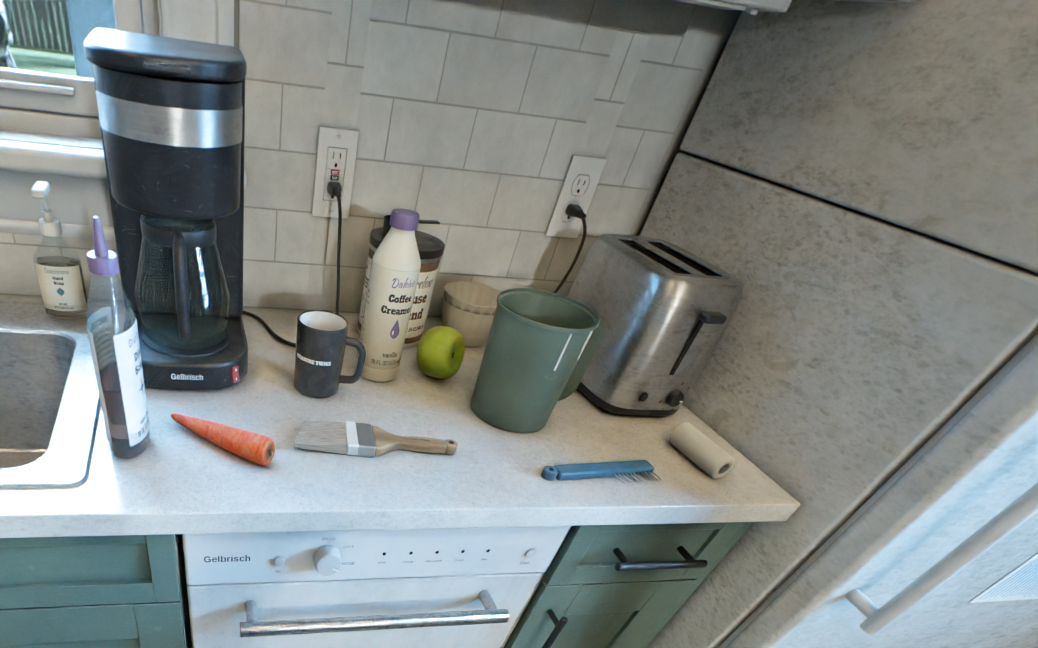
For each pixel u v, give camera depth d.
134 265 0.826
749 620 0.893
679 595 0.964
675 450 0.854
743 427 0.875
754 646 0.876
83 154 0.829
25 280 0.967
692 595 0.983
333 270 1.032
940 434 0.651
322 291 1.056
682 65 0.892
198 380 0.800
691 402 0.965
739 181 0.861
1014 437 0.595
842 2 0.716
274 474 0.699
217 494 0.659
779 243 0.807
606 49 0.863
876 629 0.745
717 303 0.792
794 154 0.781
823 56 0.740
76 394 0.773
